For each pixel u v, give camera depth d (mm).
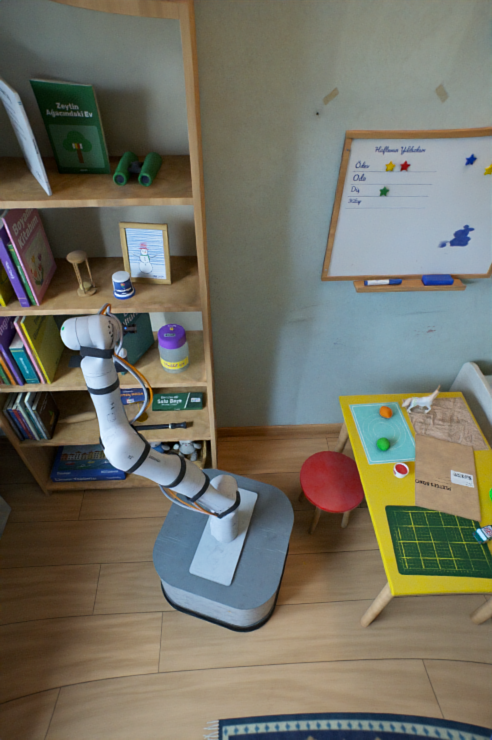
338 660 1531
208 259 1452
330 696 1465
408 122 1173
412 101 1137
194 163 930
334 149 1215
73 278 1312
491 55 1094
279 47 1037
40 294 1224
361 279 1525
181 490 1173
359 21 1018
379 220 1370
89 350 905
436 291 1605
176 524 1572
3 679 1510
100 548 1798
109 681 1487
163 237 1209
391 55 1065
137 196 995
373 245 1435
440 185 1295
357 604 1659
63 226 1315
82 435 1696
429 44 1061
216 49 1032
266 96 1109
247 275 1507
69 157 1052
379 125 1174
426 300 1634
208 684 1479
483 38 1072
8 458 2095
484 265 1516
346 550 1806
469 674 1531
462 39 1066
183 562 1478
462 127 1192
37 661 1530
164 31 989
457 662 1547
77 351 1558
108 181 1053
